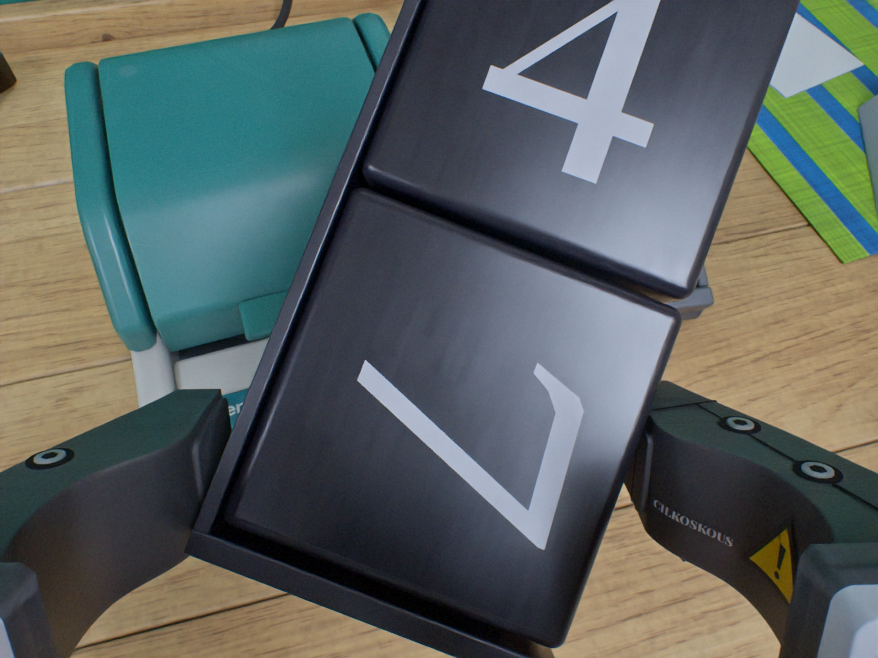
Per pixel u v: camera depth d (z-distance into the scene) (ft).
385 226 0.374
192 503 0.388
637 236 0.377
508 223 0.377
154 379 0.857
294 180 0.849
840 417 1.112
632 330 0.375
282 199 0.847
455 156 0.377
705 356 1.163
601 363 0.373
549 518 0.369
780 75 1.538
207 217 0.830
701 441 0.364
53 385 1.097
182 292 0.835
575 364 0.373
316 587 0.360
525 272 0.375
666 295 0.383
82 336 1.145
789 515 0.325
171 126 0.867
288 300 0.367
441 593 0.365
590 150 0.379
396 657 0.907
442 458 0.369
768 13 0.385
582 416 0.372
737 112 0.382
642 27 0.383
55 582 0.322
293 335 0.375
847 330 1.200
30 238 1.248
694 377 1.142
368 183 0.393
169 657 0.898
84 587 0.343
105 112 0.875
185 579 0.950
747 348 1.174
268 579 0.360
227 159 0.843
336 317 0.371
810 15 1.669
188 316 0.843
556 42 0.381
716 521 0.367
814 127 1.460
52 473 0.339
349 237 0.373
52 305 1.175
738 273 1.258
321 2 1.608
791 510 0.323
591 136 0.379
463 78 0.379
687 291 0.378
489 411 0.371
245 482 0.366
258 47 0.948
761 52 0.384
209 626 0.919
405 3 0.377
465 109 0.378
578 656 0.914
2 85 1.414
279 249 0.854
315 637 0.916
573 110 0.380
